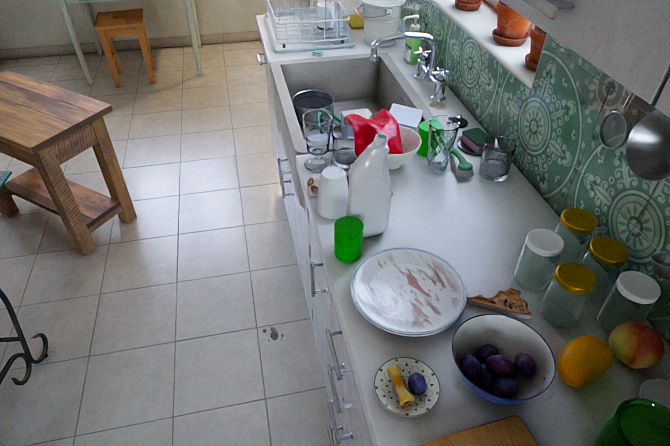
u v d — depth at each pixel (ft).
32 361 6.068
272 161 9.794
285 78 6.257
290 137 4.948
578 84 3.577
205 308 7.023
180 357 6.418
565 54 3.669
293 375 6.234
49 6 12.766
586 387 2.859
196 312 6.969
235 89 12.113
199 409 5.885
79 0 10.986
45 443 5.568
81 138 7.060
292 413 5.856
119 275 7.485
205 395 6.021
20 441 5.583
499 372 2.741
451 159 4.608
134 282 7.382
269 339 6.638
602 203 3.506
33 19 12.879
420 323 3.118
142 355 6.438
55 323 6.809
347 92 6.565
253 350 6.506
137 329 6.745
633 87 1.730
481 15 5.430
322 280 4.486
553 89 3.865
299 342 6.606
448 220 3.956
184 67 13.039
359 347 3.052
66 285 7.329
